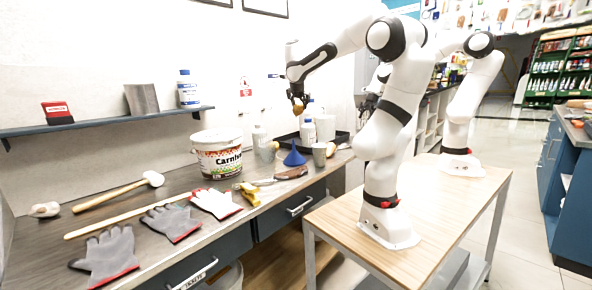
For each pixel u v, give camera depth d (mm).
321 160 1117
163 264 602
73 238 716
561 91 5963
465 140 1222
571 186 1430
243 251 811
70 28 891
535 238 1814
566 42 5971
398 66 648
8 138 813
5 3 793
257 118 1552
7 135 737
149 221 741
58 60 881
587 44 5924
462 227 837
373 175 796
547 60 6350
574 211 1450
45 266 617
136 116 960
